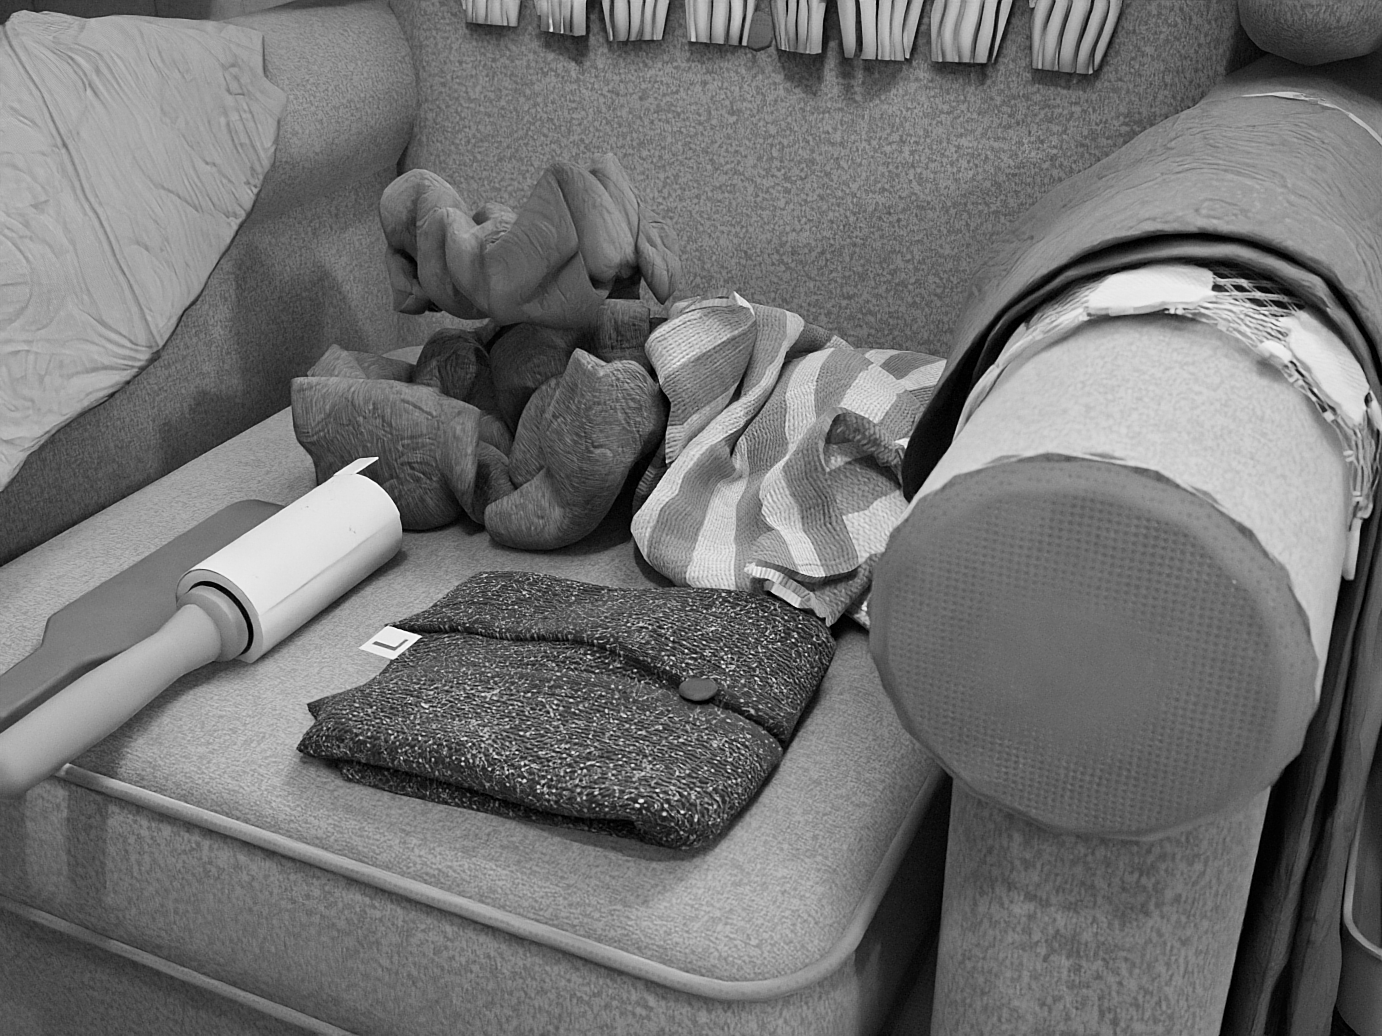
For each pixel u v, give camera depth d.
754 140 0.914
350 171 0.978
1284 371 0.459
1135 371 0.437
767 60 0.897
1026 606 0.407
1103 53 0.812
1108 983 0.466
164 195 0.793
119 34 0.799
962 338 0.622
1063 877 0.457
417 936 0.554
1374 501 0.503
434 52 0.992
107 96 0.777
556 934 0.522
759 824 0.553
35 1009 0.758
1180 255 0.490
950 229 0.878
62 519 0.824
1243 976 0.635
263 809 0.579
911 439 0.604
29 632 0.676
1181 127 0.626
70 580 0.718
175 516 0.777
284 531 0.667
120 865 0.618
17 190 0.721
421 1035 0.579
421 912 0.550
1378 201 0.568
